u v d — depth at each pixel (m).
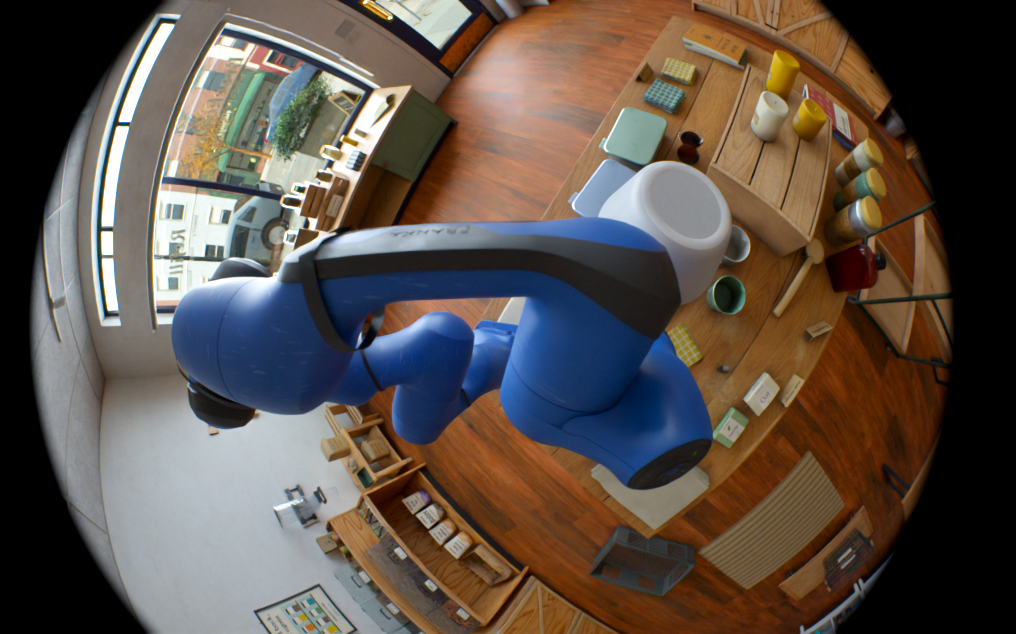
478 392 0.504
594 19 1.074
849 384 0.466
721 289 0.448
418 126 1.610
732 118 0.275
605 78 1.162
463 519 1.778
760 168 0.267
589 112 1.262
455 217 1.827
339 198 1.651
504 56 1.547
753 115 0.229
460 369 0.404
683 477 0.455
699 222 0.214
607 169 0.524
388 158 1.643
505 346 0.617
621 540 1.101
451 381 0.401
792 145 0.202
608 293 0.120
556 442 0.180
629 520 0.549
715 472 0.438
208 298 0.121
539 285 0.128
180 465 0.876
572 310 0.132
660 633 0.851
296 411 0.149
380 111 1.425
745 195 0.313
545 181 1.459
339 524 1.381
